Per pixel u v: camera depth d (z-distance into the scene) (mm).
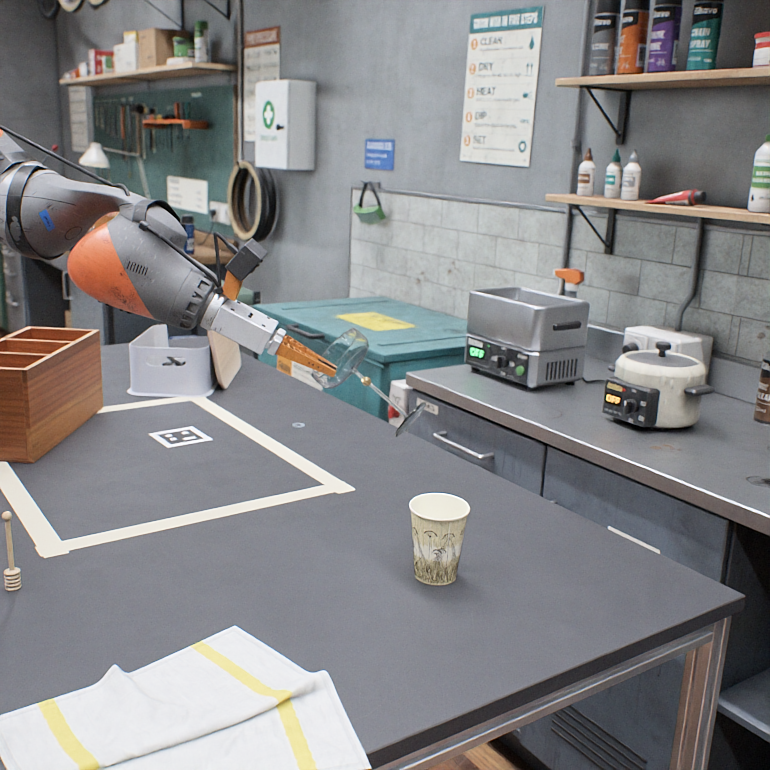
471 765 2166
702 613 1190
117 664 1021
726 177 2144
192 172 4853
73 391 1801
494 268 2887
